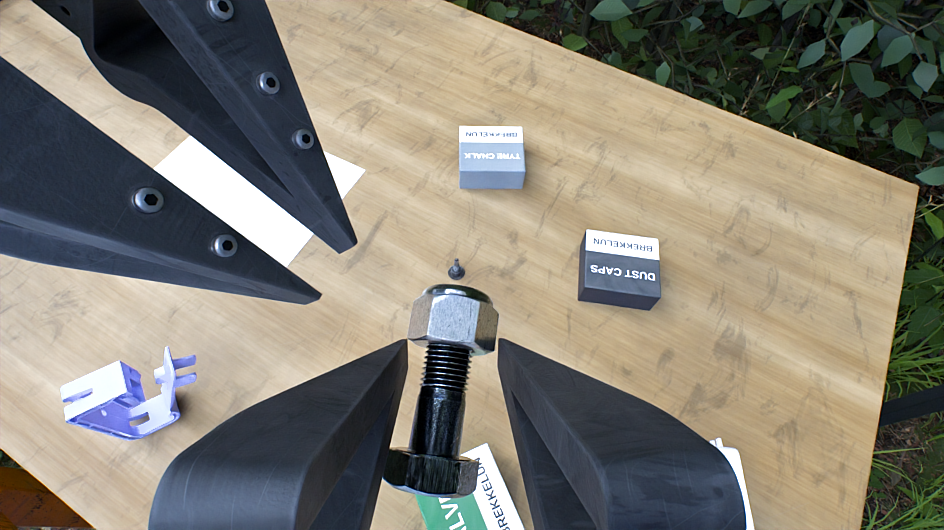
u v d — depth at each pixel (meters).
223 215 0.531
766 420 0.438
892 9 0.791
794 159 0.590
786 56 1.151
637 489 0.067
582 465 0.075
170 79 0.115
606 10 1.059
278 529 0.065
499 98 0.629
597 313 0.485
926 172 0.767
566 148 0.590
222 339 0.463
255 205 0.538
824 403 0.447
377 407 0.108
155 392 0.438
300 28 0.688
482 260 0.512
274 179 0.119
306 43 0.672
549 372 0.110
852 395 0.451
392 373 0.122
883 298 0.501
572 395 0.095
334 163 0.570
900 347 1.195
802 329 0.482
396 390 0.129
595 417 0.085
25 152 0.073
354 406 0.090
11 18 0.682
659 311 0.488
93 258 0.100
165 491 0.066
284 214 0.533
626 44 1.100
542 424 0.097
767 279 0.509
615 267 0.474
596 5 1.172
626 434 0.078
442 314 0.131
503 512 0.369
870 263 0.521
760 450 0.426
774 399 0.448
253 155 0.118
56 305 0.476
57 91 0.616
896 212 0.555
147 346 0.458
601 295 0.473
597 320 0.482
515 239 0.525
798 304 0.495
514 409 0.124
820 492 0.411
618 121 0.614
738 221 0.544
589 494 0.073
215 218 0.095
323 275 0.499
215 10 0.092
